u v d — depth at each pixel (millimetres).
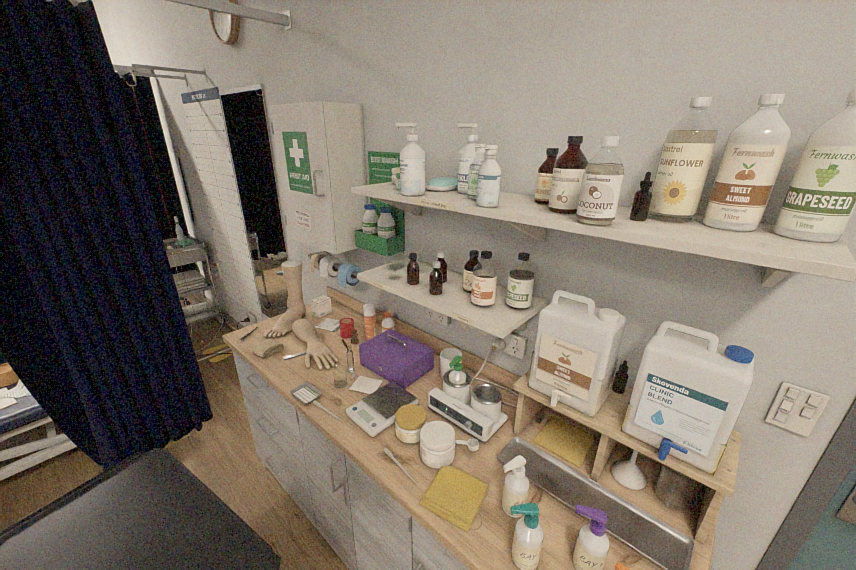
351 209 1579
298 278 1762
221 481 2006
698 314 896
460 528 884
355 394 1333
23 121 1116
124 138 1300
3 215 1154
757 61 708
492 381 1406
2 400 1900
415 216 1462
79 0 4076
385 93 1384
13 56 1080
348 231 1599
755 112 657
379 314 1802
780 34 679
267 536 1734
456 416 1167
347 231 1595
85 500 616
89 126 1258
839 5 625
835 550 913
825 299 738
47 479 2013
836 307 731
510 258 1216
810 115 682
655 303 954
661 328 810
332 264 1767
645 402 820
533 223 824
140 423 1583
